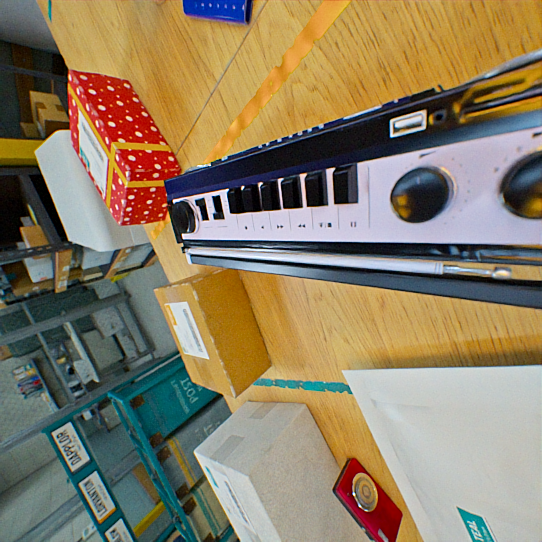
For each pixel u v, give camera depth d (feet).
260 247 0.661
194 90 1.108
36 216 4.744
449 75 0.573
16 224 6.012
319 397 1.267
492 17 0.505
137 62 1.304
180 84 1.152
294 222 0.560
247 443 1.258
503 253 0.347
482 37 0.522
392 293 0.835
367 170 0.424
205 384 1.434
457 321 0.736
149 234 1.933
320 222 0.517
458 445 0.676
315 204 0.483
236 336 1.275
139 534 7.687
